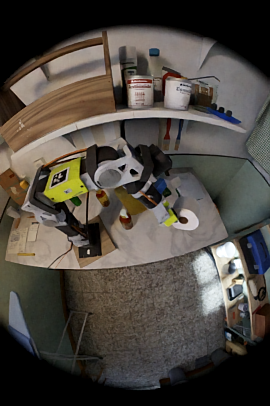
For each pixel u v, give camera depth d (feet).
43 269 2.580
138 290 3.358
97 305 2.972
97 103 0.569
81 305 2.898
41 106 0.407
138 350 1.846
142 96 0.609
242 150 2.027
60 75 0.496
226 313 2.154
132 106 0.706
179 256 3.991
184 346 1.782
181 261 3.871
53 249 1.537
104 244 1.581
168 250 1.546
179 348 1.756
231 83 0.646
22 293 1.322
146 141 1.597
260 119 0.872
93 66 0.546
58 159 0.528
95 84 0.429
